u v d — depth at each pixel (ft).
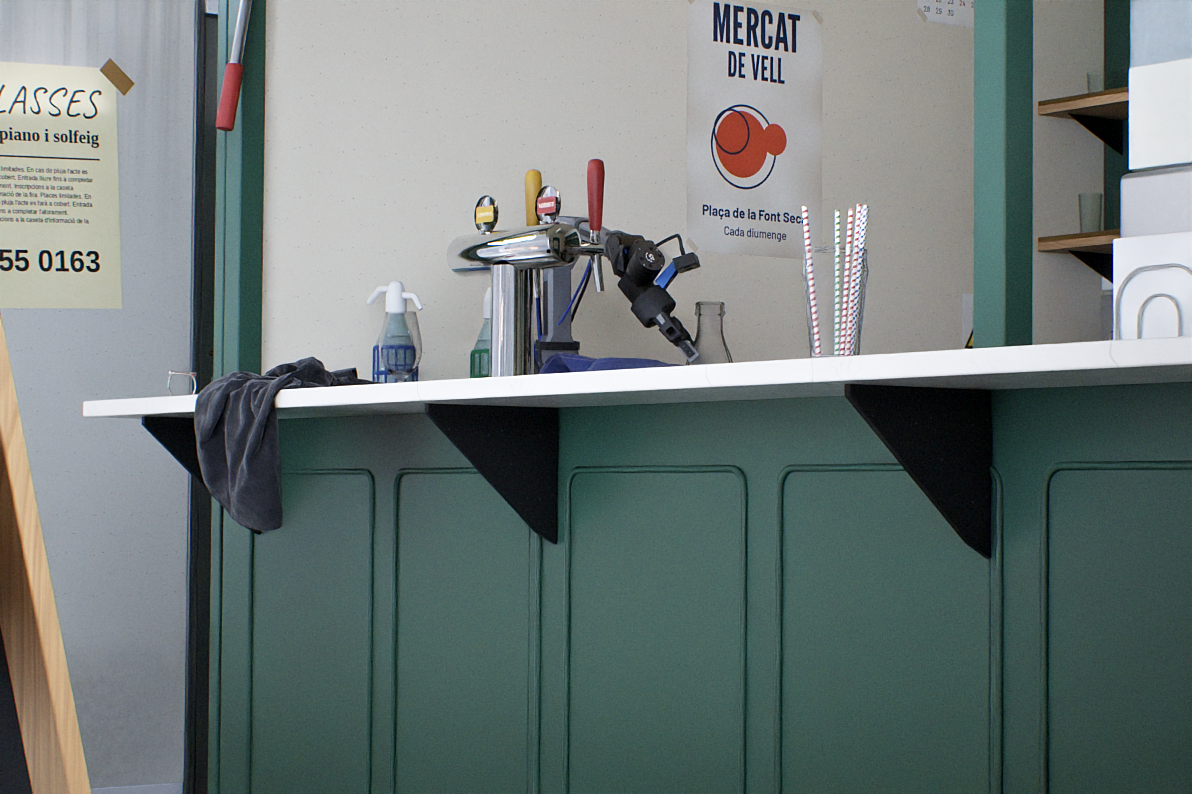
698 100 19.081
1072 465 10.714
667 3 18.937
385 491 15.085
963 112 20.690
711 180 19.134
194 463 15.991
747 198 19.334
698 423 12.756
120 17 21.349
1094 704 10.612
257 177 16.662
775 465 12.276
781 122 19.551
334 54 17.255
